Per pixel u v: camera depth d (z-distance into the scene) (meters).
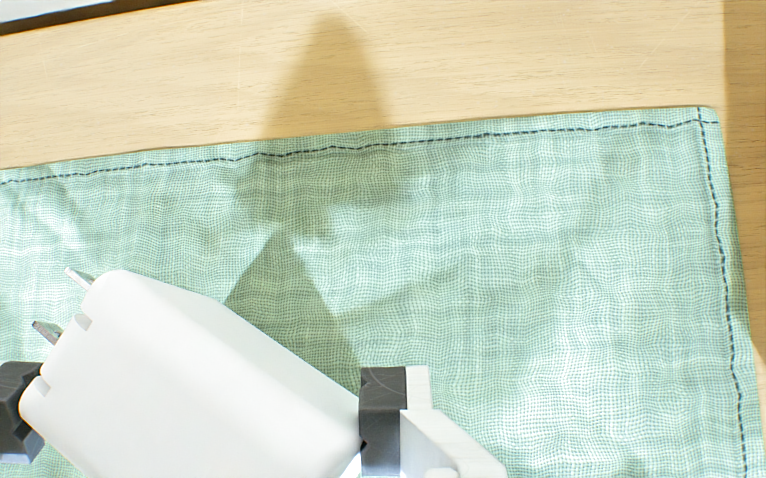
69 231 0.194
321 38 0.198
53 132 0.205
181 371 0.108
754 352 0.158
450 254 0.175
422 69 0.191
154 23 0.210
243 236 0.184
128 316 0.112
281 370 0.127
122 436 0.106
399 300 0.174
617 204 0.172
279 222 0.184
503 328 0.168
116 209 0.193
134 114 0.202
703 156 0.171
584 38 0.186
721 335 0.159
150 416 0.106
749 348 0.157
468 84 0.187
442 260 0.175
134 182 0.194
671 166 0.172
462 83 0.188
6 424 0.115
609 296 0.166
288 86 0.196
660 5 0.185
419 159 0.183
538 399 0.163
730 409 0.155
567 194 0.174
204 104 0.199
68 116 0.206
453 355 0.168
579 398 0.161
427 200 0.180
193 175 0.192
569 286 0.168
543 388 0.163
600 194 0.173
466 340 0.169
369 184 0.183
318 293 0.177
